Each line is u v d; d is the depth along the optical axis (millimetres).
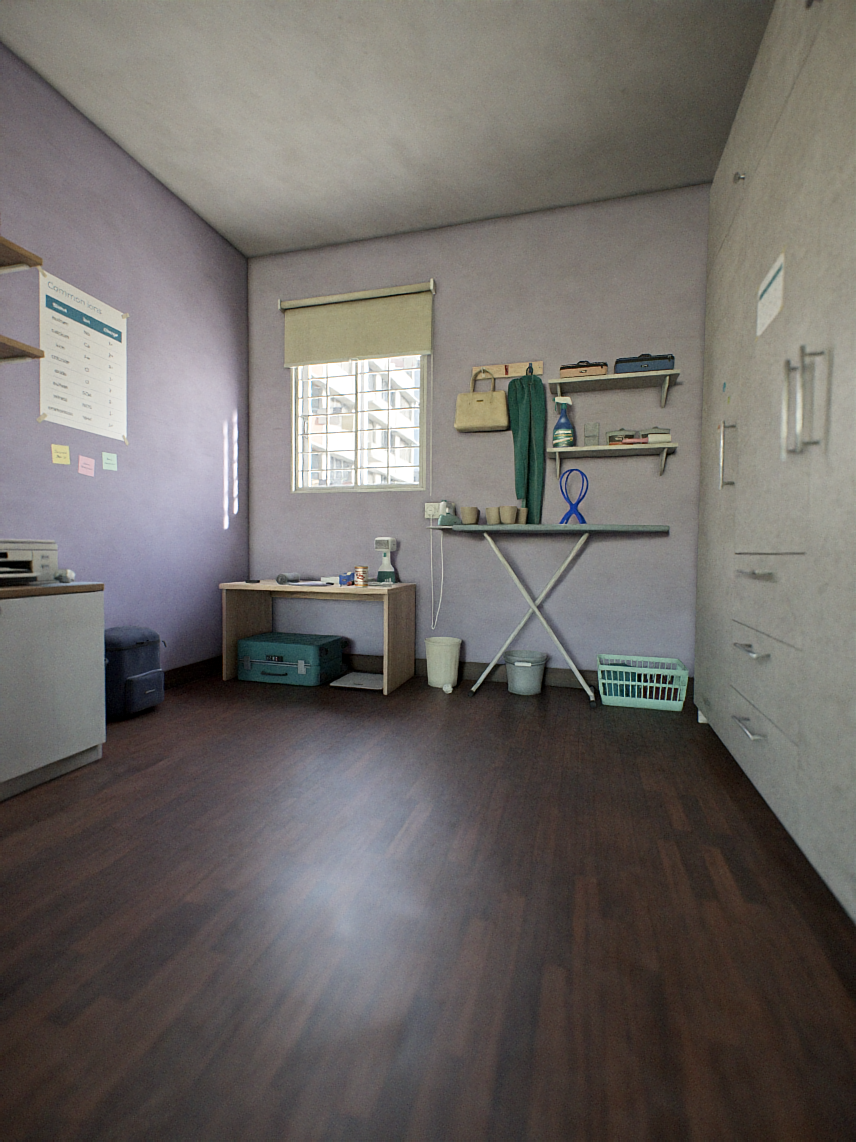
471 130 2380
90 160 2354
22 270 2082
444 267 3092
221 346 3211
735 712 1742
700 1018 865
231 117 2325
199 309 3025
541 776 1785
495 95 2198
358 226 3089
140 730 2197
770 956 1000
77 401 2313
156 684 2438
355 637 3330
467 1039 823
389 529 3243
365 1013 867
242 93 2202
